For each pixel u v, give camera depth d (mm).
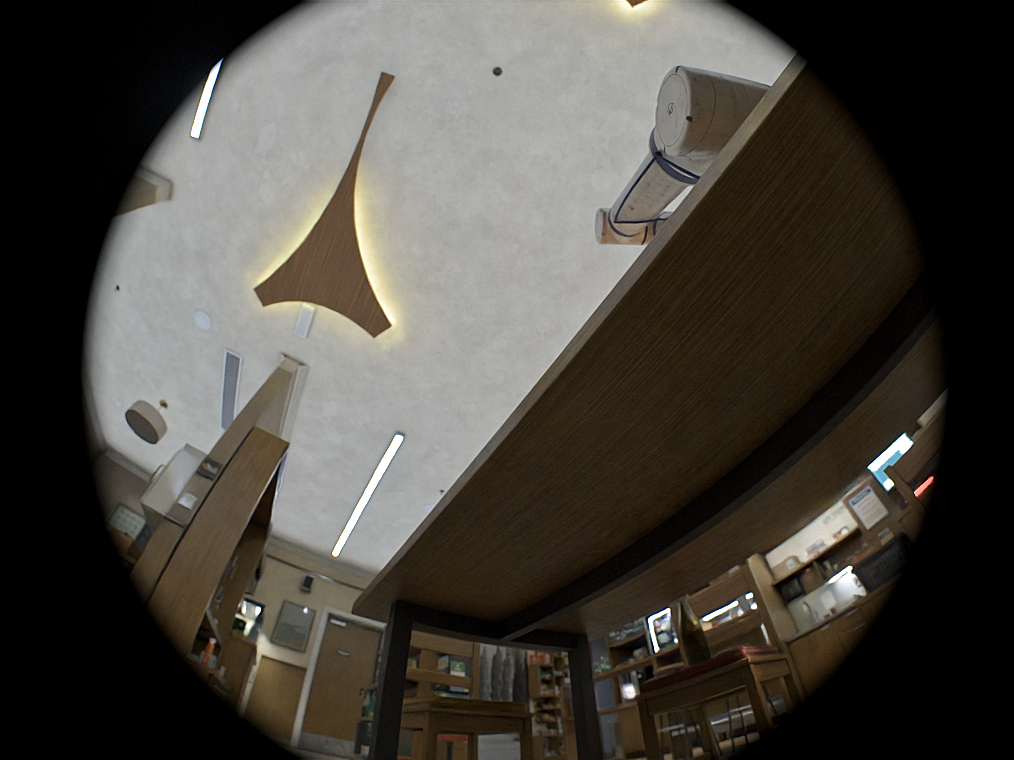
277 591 4291
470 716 887
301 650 3864
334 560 5118
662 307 434
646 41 1680
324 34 1568
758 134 307
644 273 409
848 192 332
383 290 2652
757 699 613
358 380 3124
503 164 2170
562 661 5670
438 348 2965
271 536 4770
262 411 2408
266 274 2502
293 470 3834
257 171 2042
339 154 2055
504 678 5164
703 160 519
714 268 403
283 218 2266
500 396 3270
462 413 3373
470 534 712
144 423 2841
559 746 4296
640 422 545
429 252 2502
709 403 528
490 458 580
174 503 1563
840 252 381
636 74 1815
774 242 380
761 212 359
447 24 1622
